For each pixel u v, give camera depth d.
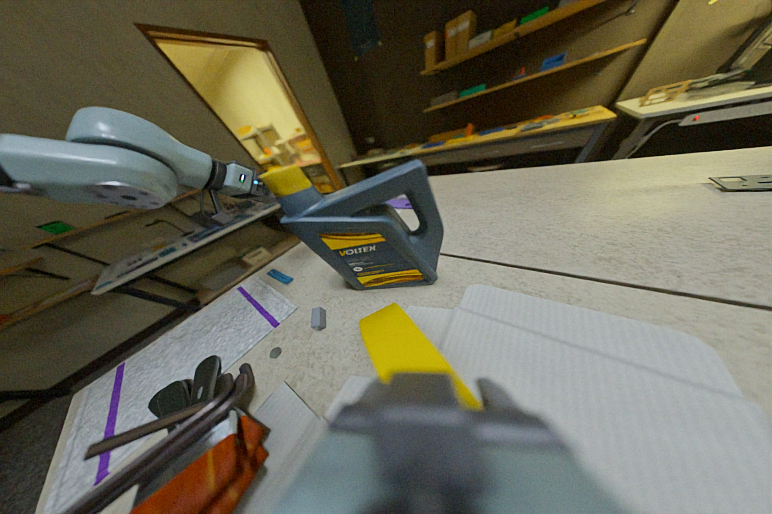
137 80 1.054
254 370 0.263
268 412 0.212
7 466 0.863
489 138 1.305
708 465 0.121
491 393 0.097
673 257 0.245
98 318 1.184
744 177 0.322
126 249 1.196
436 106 1.518
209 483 0.144
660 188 0.367
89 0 0.889
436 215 0.194
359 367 0.230
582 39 1.101
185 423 0.178
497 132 1.420
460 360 0.207
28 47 0.814
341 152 2.393
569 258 0.285
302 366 0.250
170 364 0.307
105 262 1.125
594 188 0.425
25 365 1.026
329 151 2.240
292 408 0.210
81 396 0.304
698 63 1.001
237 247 1.722
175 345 0.342
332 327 0.290
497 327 0.226
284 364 0.259
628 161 0.490
